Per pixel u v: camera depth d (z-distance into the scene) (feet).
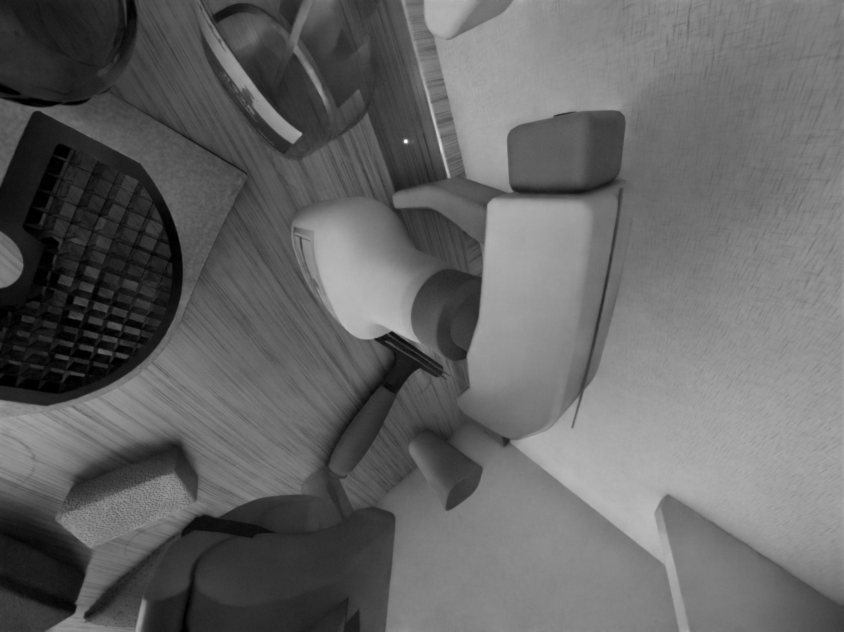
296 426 0.862
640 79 0.272
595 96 0.319
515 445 1.318
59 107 0.333
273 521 0.403
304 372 0.815
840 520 0.309
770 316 0.288
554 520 1.015
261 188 0.586
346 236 0.433
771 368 0.311
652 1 0.224
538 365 0.199
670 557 0.515
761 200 0.245
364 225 0.445
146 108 0.422
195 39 0.423
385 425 1.113
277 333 0.727
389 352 0.987
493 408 0.286
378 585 0.337
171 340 0.578
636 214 0.364
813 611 0.363
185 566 0.233
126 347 0.518
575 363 0.184
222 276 0.601
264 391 0.758
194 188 0.480
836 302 0.230
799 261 0.242
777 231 0.246
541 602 0.826
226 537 0.297
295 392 0.819
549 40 0.318
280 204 0.622
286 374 0.782
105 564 0.626
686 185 0.295
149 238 0.494
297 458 0.908
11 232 0.346
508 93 0.409
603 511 0.941
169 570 0.222
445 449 1.143
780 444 0.342
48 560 0.523
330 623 0.236
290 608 0.218
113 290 0.456
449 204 0.225
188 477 0.648
